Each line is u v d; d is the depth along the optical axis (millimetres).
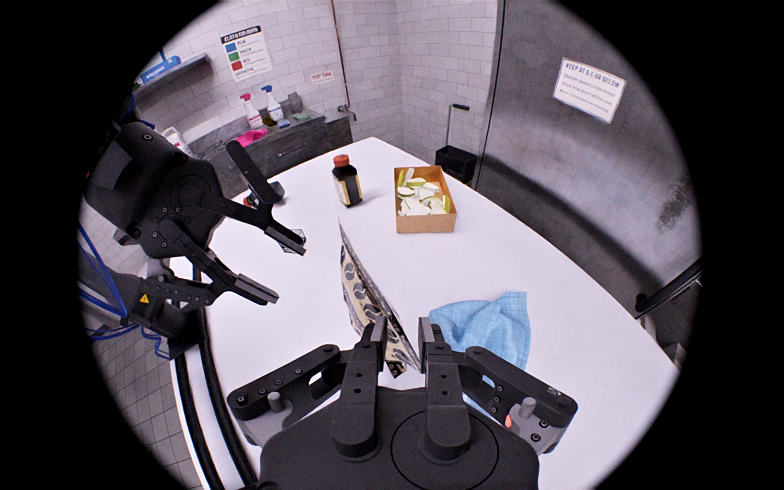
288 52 1061
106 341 1143
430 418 52
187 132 1028
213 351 363
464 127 1483
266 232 151
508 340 329
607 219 395
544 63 316
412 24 1148
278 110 1204
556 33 243
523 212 635
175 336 337
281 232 161
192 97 897
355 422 50
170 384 1003
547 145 446
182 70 659
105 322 1043
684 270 219
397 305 414
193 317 381
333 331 389
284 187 707
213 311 423
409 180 604
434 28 1056
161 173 93
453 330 345
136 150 72
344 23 1073
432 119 1702
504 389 73
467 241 497
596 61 221
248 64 970
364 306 180
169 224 102
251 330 394
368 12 1069
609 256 426
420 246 498
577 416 243
